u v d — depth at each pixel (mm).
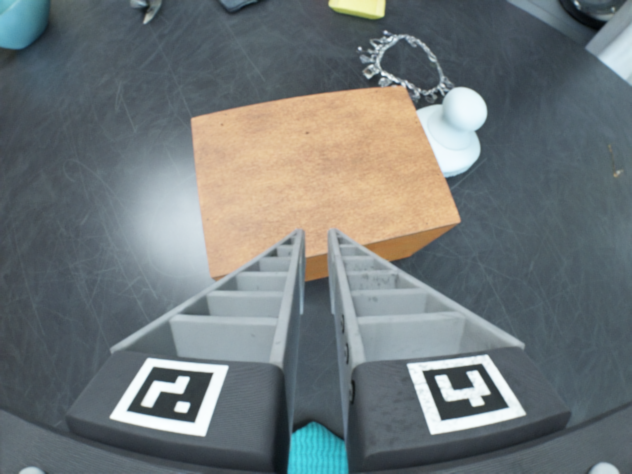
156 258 319
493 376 52
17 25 338
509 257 340
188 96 378
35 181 336
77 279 307
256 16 428
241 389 54
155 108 371
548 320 321
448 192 229
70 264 311
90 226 324
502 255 340
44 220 323
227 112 239
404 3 461
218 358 81
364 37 424
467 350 76
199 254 323
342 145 235
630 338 316
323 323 311
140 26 420
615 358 307
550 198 367
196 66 393
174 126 364
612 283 339
